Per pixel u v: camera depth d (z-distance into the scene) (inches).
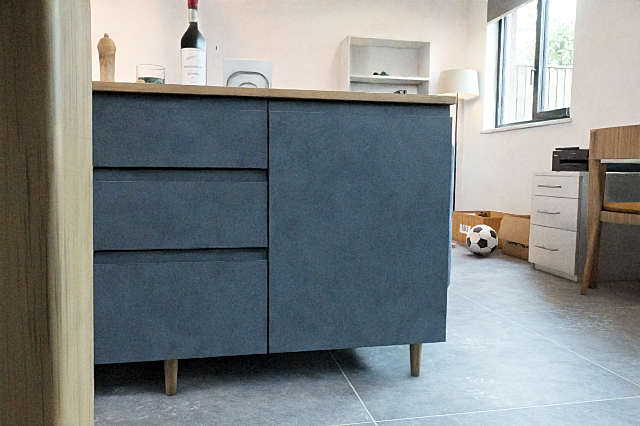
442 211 55.27
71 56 8.06
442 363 63.27
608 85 129.88
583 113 138.72
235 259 51.84
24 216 7.46
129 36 177.20
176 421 48.14
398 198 54.12
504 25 186.04
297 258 52.46
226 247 50.89
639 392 55.45
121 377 58.12
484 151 189.51
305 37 189.50
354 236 53.49
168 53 180.26
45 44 7.30
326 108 52.41
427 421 48.59
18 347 7.63
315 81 191.65
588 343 71.17
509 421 48.75
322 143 51.96
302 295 52.90
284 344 52.96
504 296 97.48
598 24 133.07
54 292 7.68
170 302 50.24
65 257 7.83
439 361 63.92
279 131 50.97
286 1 186.99
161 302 50.06
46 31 7.29
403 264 54.88
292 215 51.97
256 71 61.37
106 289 48.91
